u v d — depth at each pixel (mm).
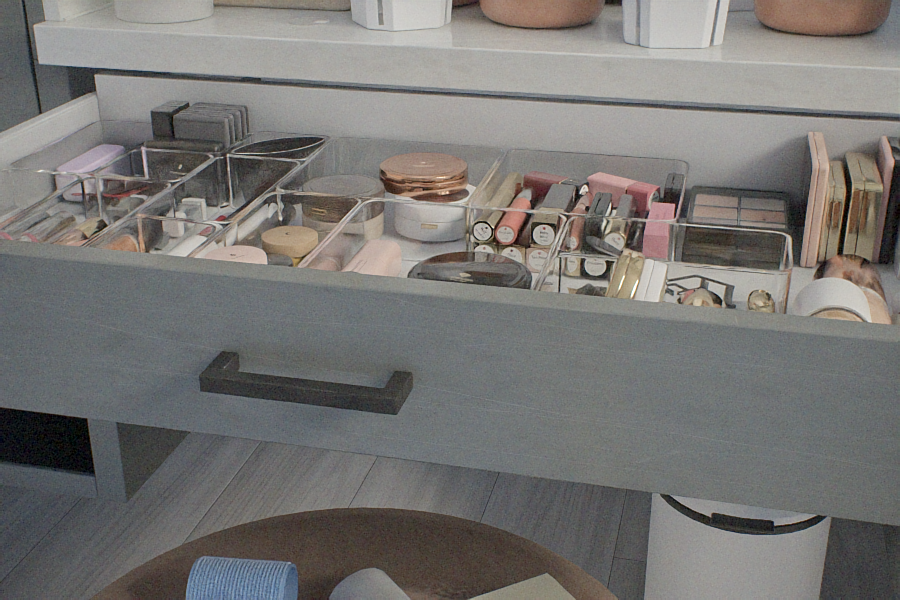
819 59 895
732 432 577
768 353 556
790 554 1233
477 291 591
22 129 939
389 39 970
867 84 876
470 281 745
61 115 990
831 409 560
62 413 677
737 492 590
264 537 857
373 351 609
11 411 1369
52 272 639
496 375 597
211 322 626
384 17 997
